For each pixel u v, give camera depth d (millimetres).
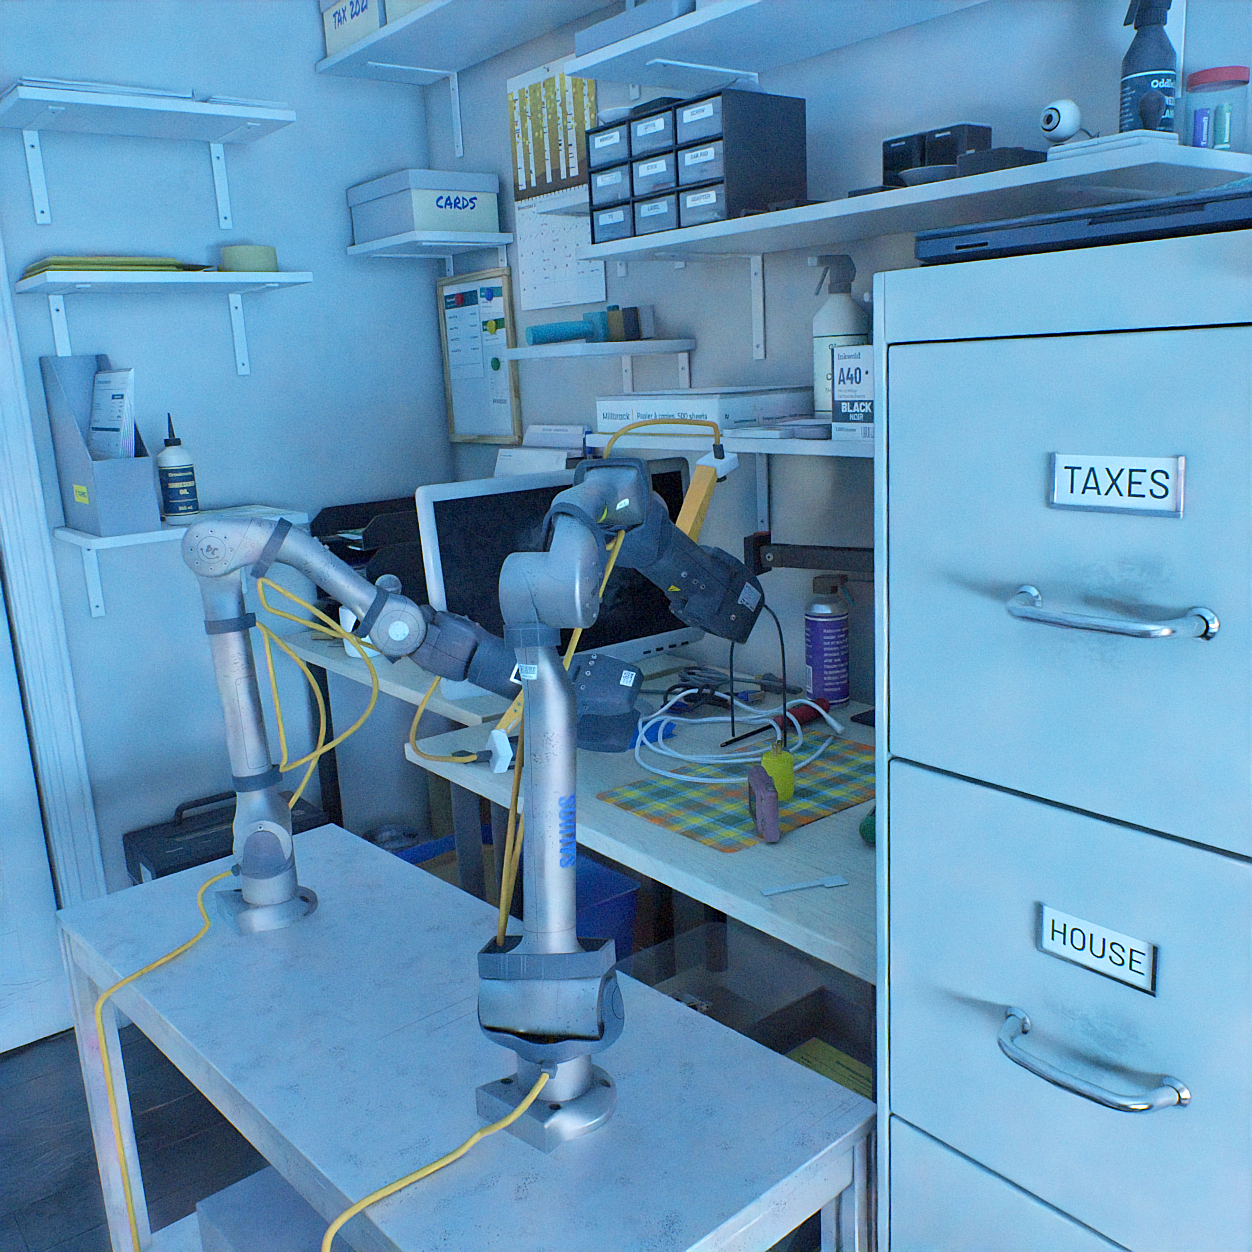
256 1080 1101
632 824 1388
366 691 2661
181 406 2324
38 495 2173
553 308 2306
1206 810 708
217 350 2351
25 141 2090
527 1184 942
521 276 2362
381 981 1269
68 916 1464
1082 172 1146
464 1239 886
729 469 1378
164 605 2359
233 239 2339
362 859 1591
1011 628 793
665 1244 870
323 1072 1108
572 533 1006
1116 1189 806
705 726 1742
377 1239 910
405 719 2733
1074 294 716
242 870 1377
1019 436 763
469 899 1454
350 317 2512
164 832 2346
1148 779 734
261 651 2496
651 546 1240
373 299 2537
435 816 2610
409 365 2611
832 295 1658
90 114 2008
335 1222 910
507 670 1416
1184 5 1289
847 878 1217
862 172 1670
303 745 2586
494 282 2438
